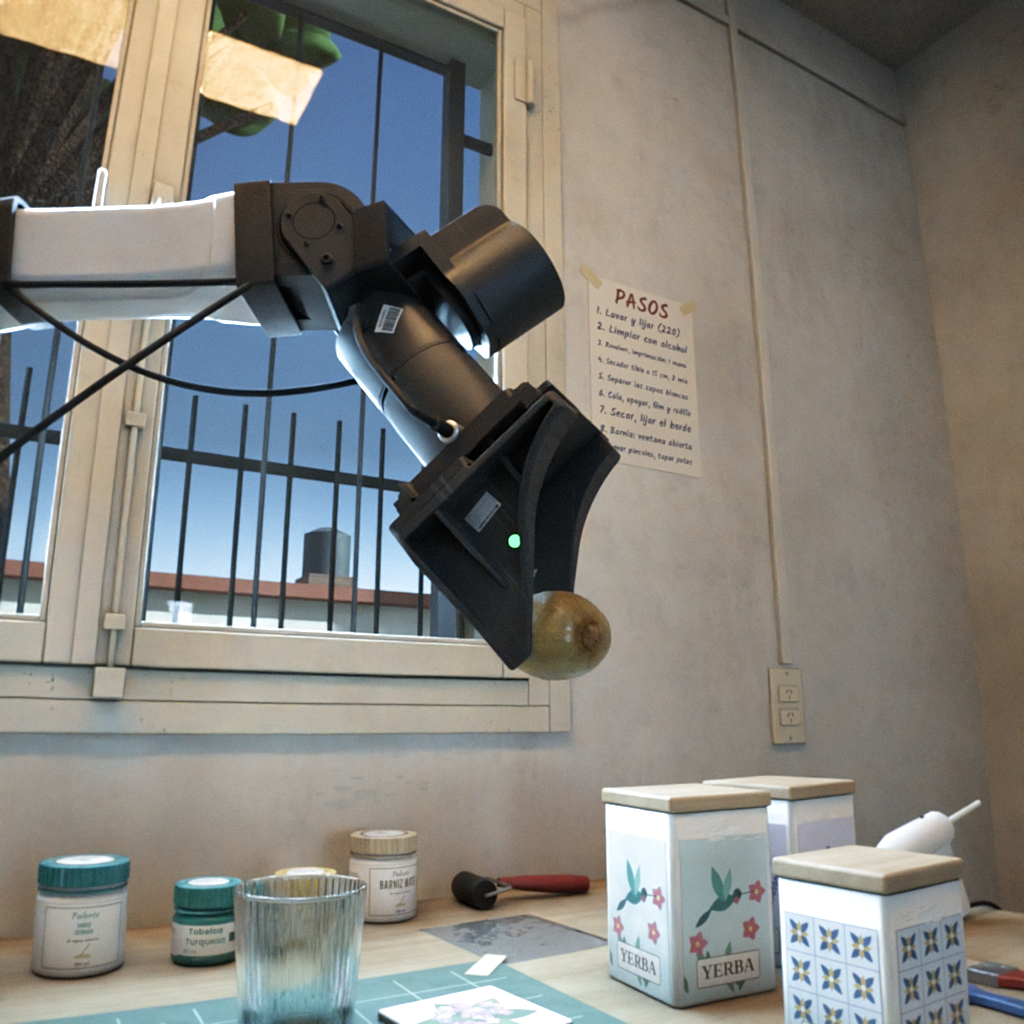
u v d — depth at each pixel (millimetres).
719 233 1476
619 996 614
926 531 1615
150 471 898
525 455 392
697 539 1301
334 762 950
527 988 625
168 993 609
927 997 459
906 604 1538
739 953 611
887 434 1612
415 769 997
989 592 1610
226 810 881
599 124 1378
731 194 1517
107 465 867
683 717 1218
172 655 867
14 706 791
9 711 788
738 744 1261
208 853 864
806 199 1634
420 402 425
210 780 879
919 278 1791
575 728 1122
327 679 954
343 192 453
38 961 636
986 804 1549
